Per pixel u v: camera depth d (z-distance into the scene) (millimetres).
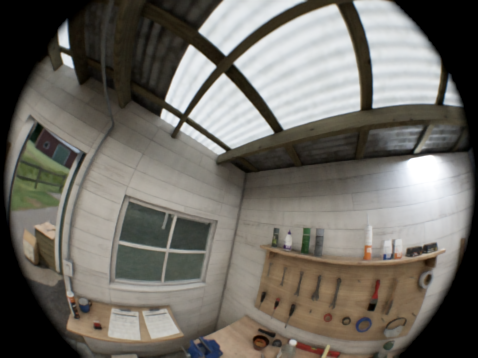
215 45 295
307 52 239
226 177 1288
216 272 992
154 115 733
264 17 155
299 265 664
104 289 247
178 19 143
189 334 522
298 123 613
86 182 346
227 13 151
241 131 858
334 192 717
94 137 382
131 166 603
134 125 613
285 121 648
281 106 545
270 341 354
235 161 1368
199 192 1013
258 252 971
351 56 160
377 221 410
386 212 376
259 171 1406
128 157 588
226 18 170
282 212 984
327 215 697
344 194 654
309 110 499
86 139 334
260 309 644
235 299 857
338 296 364
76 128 254
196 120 809
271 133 775
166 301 555
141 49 244
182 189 894
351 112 393
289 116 588
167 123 825
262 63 351
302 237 692
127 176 578
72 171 600
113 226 458
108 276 318
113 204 484
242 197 1437
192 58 351
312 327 324
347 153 670
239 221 1308
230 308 826
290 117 592
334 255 543
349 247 493
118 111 500
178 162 890
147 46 235
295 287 593
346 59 186
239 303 808
